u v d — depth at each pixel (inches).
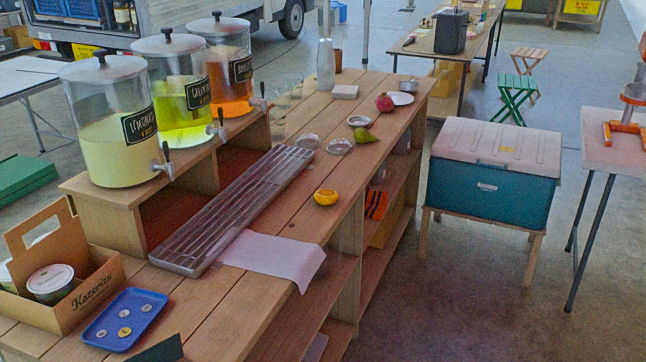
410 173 108.72
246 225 53.96
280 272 47.77
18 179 122.36
